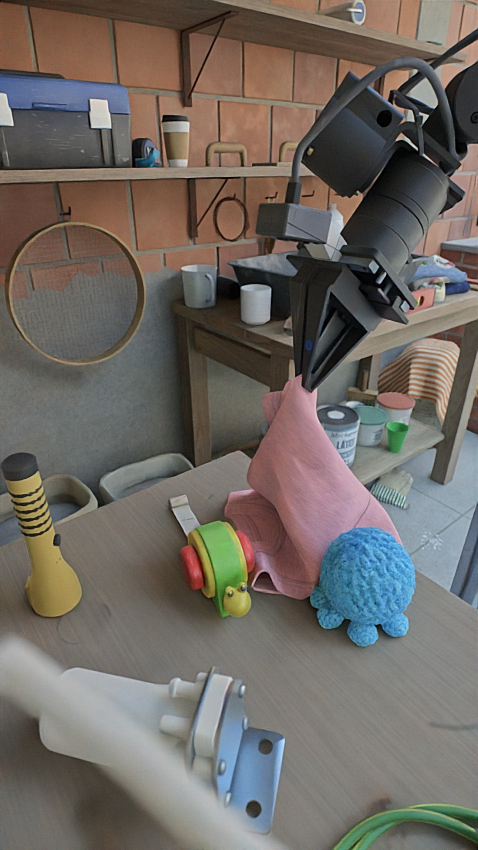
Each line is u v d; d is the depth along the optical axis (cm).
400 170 37.7
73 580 42.4
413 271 139.4
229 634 40.3
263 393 189.2
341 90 35.4
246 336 121.2
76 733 5.9
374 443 185.5
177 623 41.3
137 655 38.6
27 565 47.5
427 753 31.7
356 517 46.3
